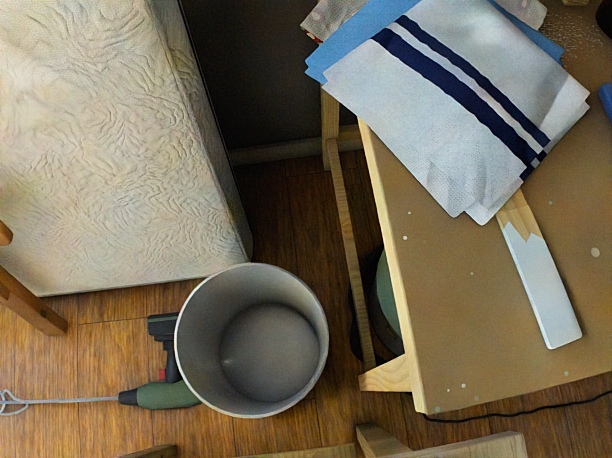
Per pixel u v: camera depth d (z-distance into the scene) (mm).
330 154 999
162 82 551
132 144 628
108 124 588
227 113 981
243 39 778
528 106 327
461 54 336
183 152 664
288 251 1087
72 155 625
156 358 1002
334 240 1093
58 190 685
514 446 254
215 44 779
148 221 796
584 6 379
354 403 950
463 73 329
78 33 464
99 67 508
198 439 931
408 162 318
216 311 915
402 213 306
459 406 257
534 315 275
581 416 905
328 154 1040
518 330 272
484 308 279
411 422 928
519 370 263
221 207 808
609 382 928
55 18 441
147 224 804
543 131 321
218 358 977
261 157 1154
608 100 325
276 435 930
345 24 358
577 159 316
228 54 808
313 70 358
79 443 930
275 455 720
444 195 307
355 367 979
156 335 958
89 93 537
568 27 368
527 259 285
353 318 997
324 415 943
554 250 291
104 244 841
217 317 937
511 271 287
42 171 642
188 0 675
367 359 832
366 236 1093
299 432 931
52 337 1026
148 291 1063
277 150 1132
